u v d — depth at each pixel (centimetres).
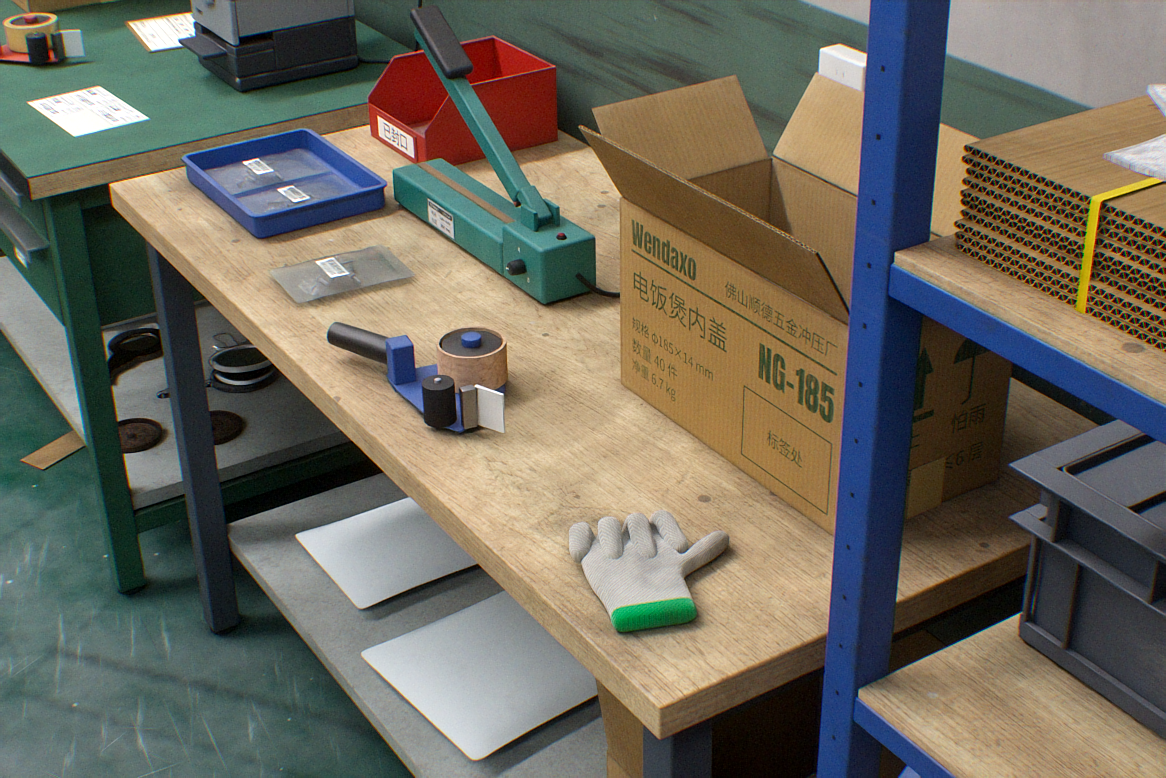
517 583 168.5
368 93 295.0
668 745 157.7
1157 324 106.3
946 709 137.5
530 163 264.4
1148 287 106.8
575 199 251.2
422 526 283.2
